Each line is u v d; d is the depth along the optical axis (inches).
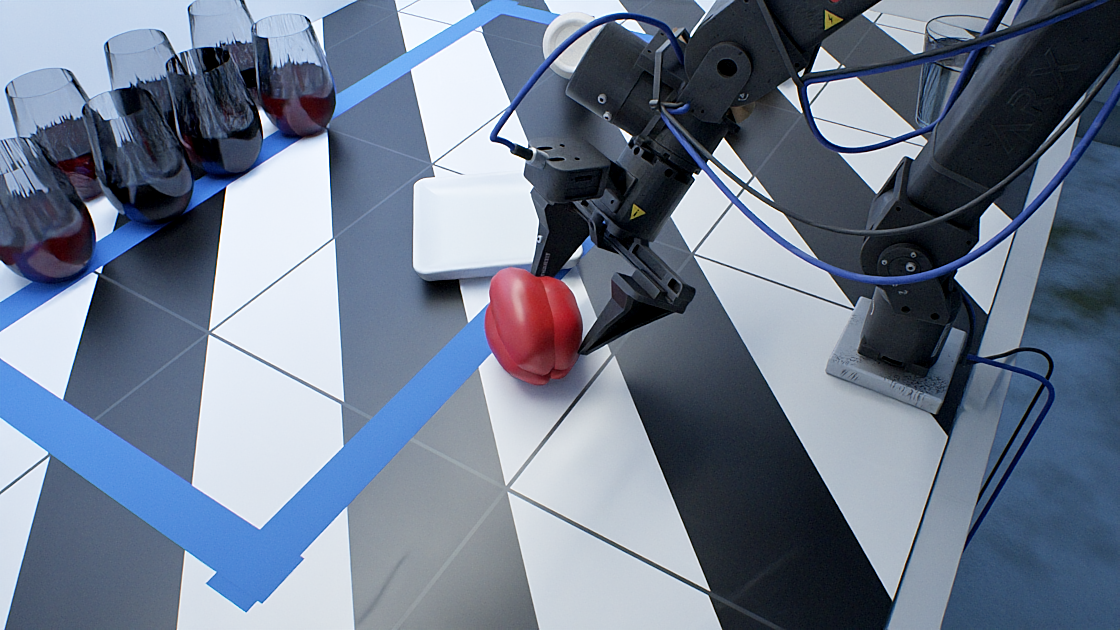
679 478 22.56
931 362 24.22
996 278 28.67
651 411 24.37
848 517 21.53
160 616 19.70
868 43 43.07
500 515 21.76
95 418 24.44
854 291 28.26
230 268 29.70
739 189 32.98
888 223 21.44
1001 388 24.98
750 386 25.05
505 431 23.89
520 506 21.96
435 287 28.73
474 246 29.55
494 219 30.76
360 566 20.68
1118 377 69.68
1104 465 62.83
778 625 19.35
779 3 19.11
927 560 20.67
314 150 35.72
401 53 42.84
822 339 26.53
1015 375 70.07
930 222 17.16
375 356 26.24
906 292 22.12
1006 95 18.43
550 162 21.01
